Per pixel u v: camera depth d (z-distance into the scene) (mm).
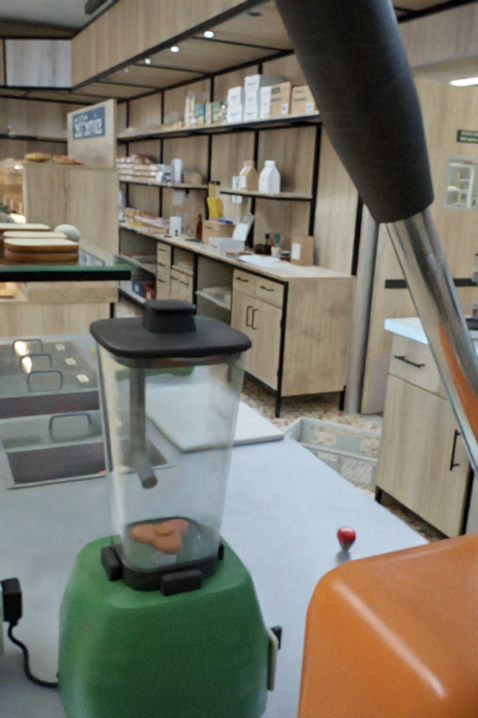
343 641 171
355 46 162
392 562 188
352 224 4282
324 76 168
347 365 4423
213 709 672
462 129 4174
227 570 702
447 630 160
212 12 4121
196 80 6450
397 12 3628
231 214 5974
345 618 173
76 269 1138
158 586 661
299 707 197
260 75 4746
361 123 171
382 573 183
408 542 1115
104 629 631
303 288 4132
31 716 722
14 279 1106
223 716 679
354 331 4335
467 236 4404
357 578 182
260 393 4781
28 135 8894
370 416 4424
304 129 4746
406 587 177
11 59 8131
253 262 4677
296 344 4214
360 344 4342
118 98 8608
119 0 5942
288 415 4365
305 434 3908
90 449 1448
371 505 1237
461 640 157
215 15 4082
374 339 4304
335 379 4407
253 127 5314
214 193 6163
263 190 4847
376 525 1165
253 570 1012
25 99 9150
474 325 2904
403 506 2990
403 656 156
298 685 787
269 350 4322
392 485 3022
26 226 1416
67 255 1179
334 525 1157
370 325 4287
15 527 1097
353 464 3407
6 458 1346
